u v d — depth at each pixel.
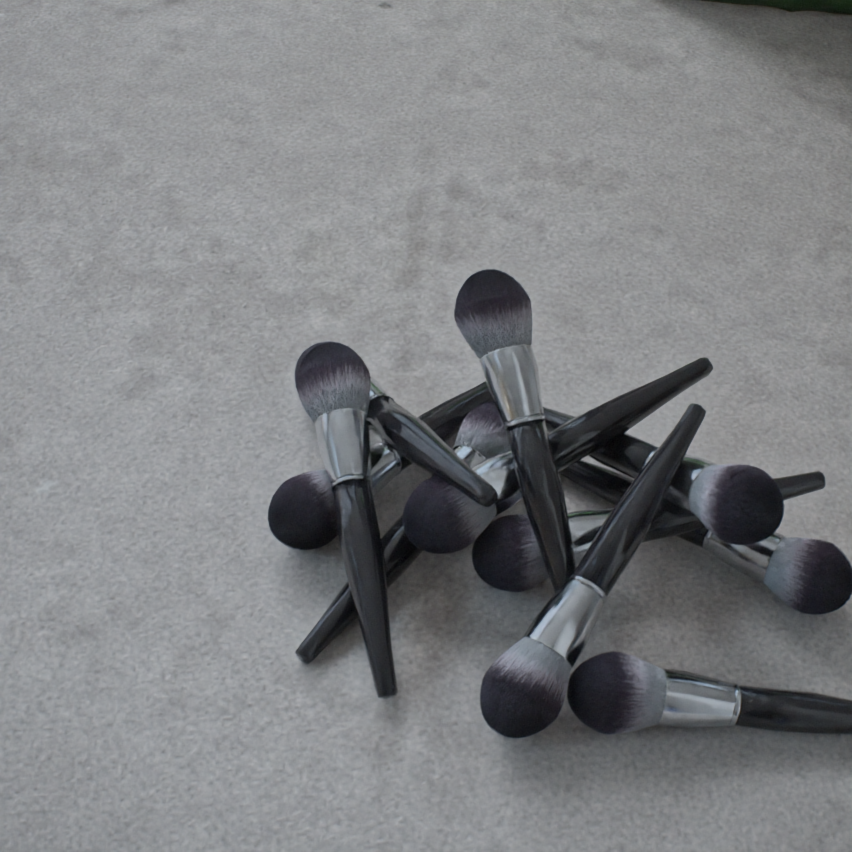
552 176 0.957
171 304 0.842
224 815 0.596
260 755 0.620
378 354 0.817
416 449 0.678
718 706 0.621
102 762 0.612
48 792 0.598
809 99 1.057
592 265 0.888
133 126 0.983
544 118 1.011
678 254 0.901
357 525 0.666
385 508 0.732
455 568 0.705
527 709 0.608
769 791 0.615
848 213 0.947
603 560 0.639
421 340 0.828
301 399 0.706
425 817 0.601
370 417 0.715
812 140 1.013
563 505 0.663
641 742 0.634
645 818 0.604
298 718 0.636
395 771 0.617
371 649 0.644
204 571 0.695
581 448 0.694
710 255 0.902
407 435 0.686
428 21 1.111
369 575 0.656
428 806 0.605
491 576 0.676
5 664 0.647
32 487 0.730
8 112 0.993
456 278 0.871
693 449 0.773
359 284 0.863
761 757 0.629
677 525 0.686
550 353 0.825
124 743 0.620
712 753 0.630
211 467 0.747
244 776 0.611
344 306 0.847
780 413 0.797
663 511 0.686
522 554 0.669
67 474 0.738
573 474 0.742
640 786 0.616
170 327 0.827
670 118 1.022
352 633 0.672
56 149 0.959
